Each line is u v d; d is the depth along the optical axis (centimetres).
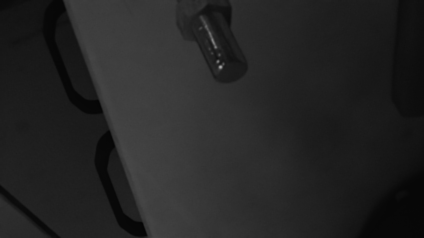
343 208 62.0
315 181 58.5
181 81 47.9
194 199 56.0
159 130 50.2
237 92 49.9
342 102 53.4
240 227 59.8
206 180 54.9
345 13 47.9
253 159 54.8
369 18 48.7
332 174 58.5
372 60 51.4
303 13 46.9
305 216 61.2
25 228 78.2
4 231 77.7
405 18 48.1
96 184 124.0
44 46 133.9
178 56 46.5
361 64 51.3
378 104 54.6
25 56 133.6
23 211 77.0
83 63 131.8
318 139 55.3
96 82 46.5
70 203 123.4
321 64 50.3
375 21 49.0
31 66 132.8
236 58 37.6
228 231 59.7
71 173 125.2
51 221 122.7
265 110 51.8
